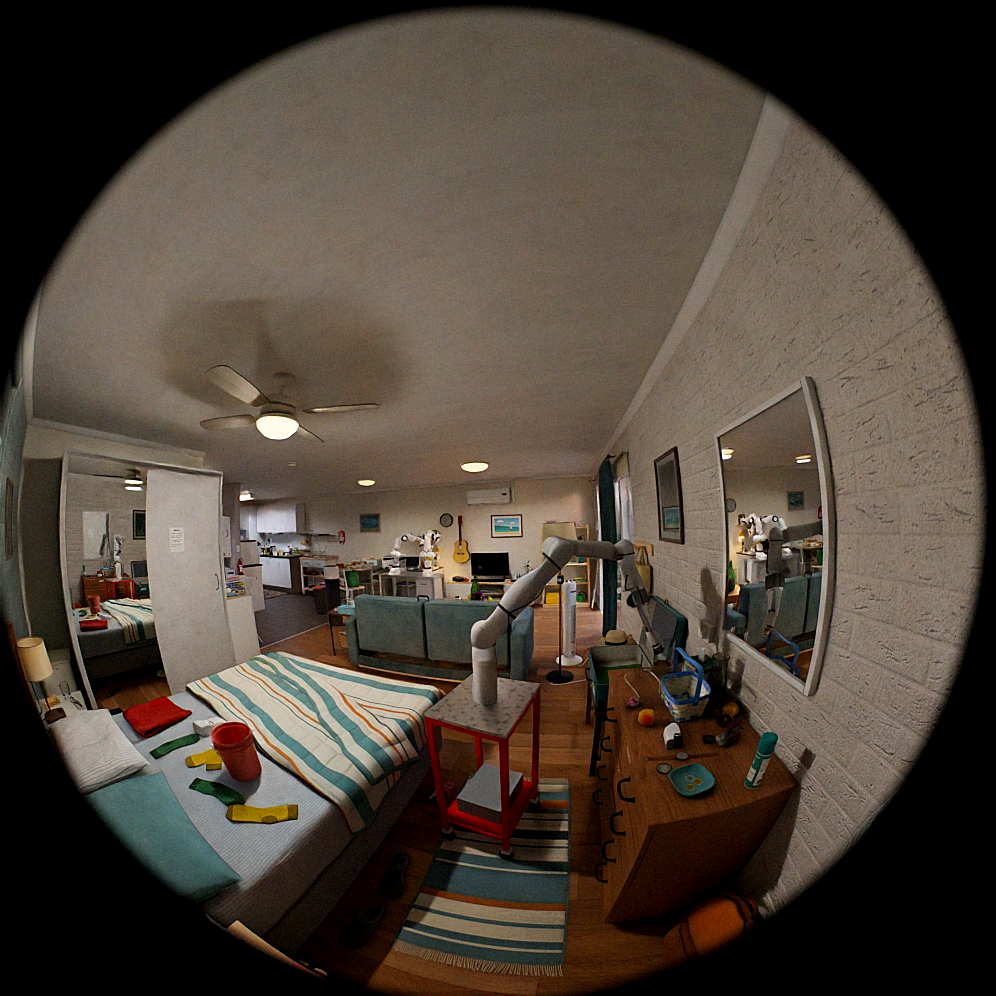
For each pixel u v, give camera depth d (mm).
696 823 378
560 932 375
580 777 1340
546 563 1065
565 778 1352
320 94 188
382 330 1196
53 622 662
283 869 351
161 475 1675
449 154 432
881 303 168
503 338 1339
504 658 2556
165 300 591
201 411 1589
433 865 757
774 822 304
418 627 2751
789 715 464
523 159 451
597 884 592
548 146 406
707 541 1153
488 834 841
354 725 1145
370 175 459
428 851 844
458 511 6096
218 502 2286
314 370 1443
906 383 173
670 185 451
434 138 380
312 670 1714
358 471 4430
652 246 702
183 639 1710
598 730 1353
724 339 814
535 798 1125
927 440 148
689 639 1283
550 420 2575
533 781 1139
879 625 251
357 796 745
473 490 5843
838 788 182
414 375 1665
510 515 5837
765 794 338
